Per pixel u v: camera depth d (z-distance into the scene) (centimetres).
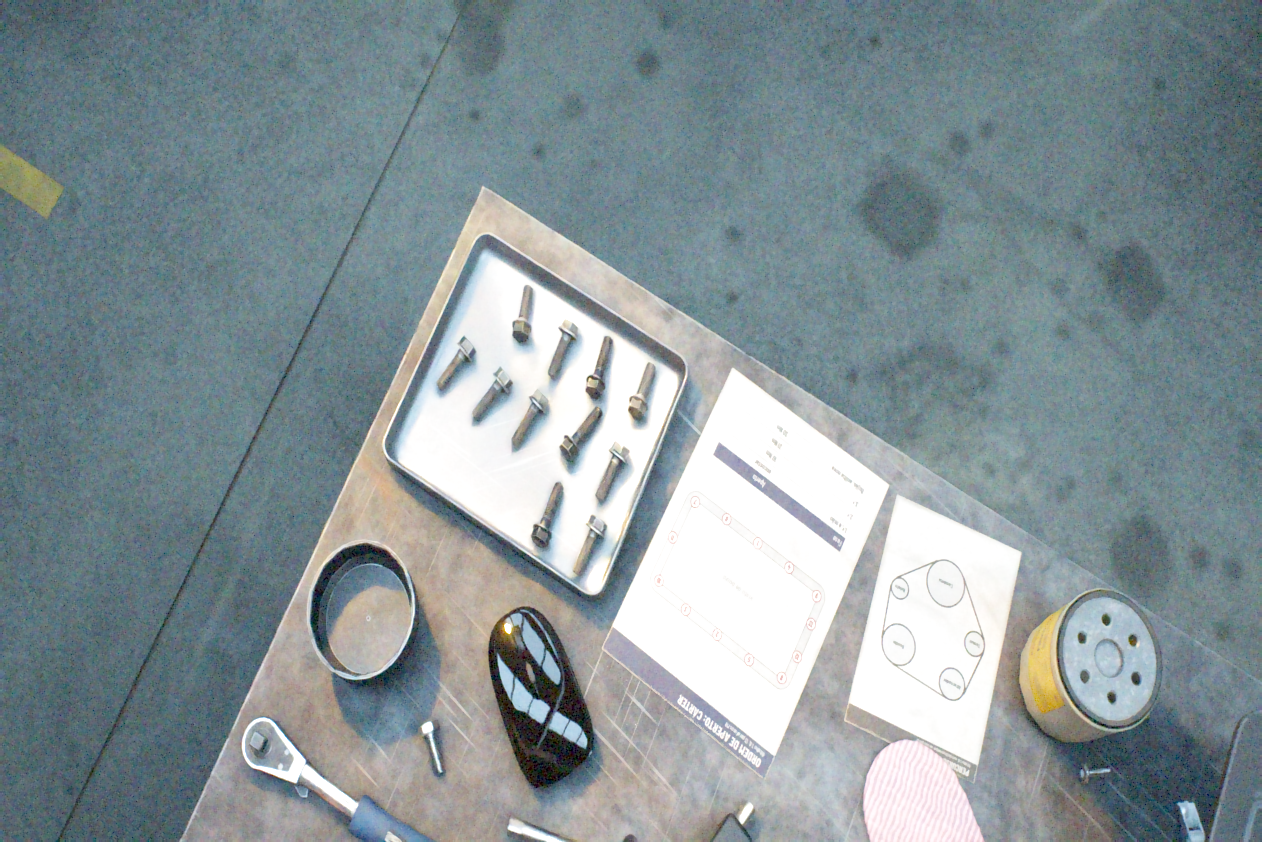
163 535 174.9
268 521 175.5
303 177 188.7
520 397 93.5
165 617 172.1
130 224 186.5
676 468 92.5
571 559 90.5
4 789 166.2
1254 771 74.5
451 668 88.7
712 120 191.7
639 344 94.4
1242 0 197.9
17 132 190.0
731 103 192.5
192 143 189.9
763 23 196.0
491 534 90.2
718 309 184.1
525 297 94.4
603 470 92.2
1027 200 189.0
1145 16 197.0
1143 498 177.7
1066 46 195.6
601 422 93.1
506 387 92.3
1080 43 195.7
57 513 175.5
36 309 183.0
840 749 87.6
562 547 90.7
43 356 181.2
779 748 87.6
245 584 173.3
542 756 85.3
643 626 89.5
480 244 95.5
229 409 179.5
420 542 90.9
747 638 89.3
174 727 168.4
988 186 189.5
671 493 92.0
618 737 87.6
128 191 187.8
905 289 185.2
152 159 189.1
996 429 180.0
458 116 191.5
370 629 87.7
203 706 169.2
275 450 178.1
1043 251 186.9
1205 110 193.0
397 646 87.5
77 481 176.7
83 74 192.6
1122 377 182.1
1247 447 179.7
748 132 191.3
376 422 93.1
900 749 87.2
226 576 173.6
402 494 91.8
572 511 91.4
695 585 90.2
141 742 167.9
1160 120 192.5
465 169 189.3
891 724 87.9
